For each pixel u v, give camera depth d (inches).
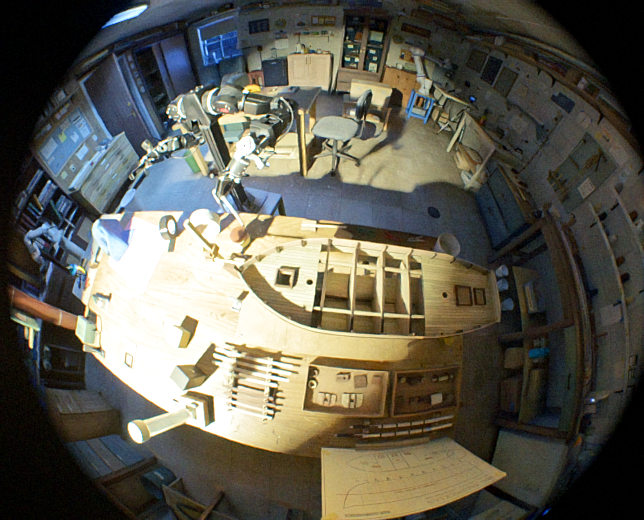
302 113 47.56
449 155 93.84
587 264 26.56
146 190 69.88
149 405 33.20
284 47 87.63
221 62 84.92
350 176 76.11
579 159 23.68
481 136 61.88
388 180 77.05
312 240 14.39
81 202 36.57
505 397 39.62
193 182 71.70
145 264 22.59
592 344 17.05
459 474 7.92
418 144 94.08
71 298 28.32
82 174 29.84
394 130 98.41
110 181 48.38
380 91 74.55
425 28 60.40
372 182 75.59
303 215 66.20
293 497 27.55
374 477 10.08
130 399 31.59
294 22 67.30
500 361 47.83
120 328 17.68
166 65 58.02
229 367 17.86
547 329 30.88
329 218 66.34
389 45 81.72
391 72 94.09
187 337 18.98
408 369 19.79
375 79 102.27
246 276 13.39
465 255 64.59
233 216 27.27
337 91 116.09
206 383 17.42
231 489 25.64
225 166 29.75
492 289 13.75
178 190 69.57
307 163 78.17
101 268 20.97
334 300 16.54
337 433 16.53
